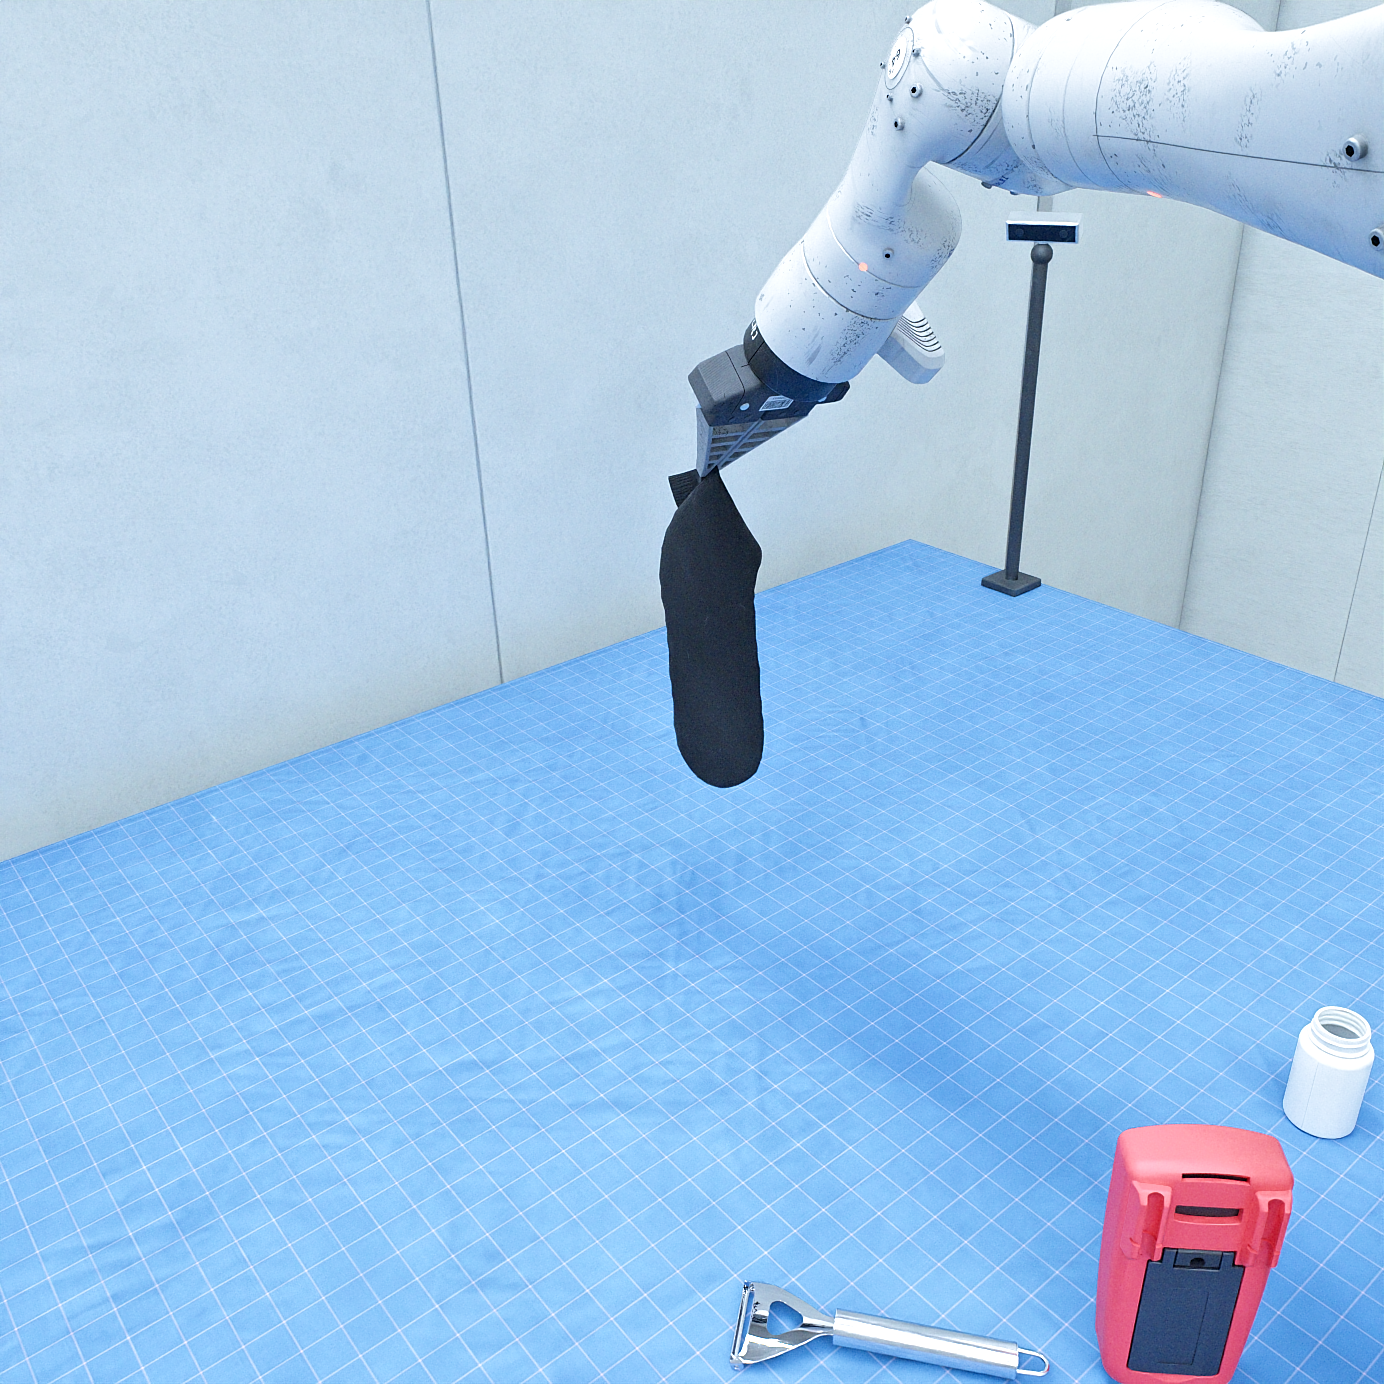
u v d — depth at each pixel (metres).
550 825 1.280
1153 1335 0.705
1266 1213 0.645
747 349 0.746
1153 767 1.346
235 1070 0.984
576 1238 0.837
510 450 1.544
